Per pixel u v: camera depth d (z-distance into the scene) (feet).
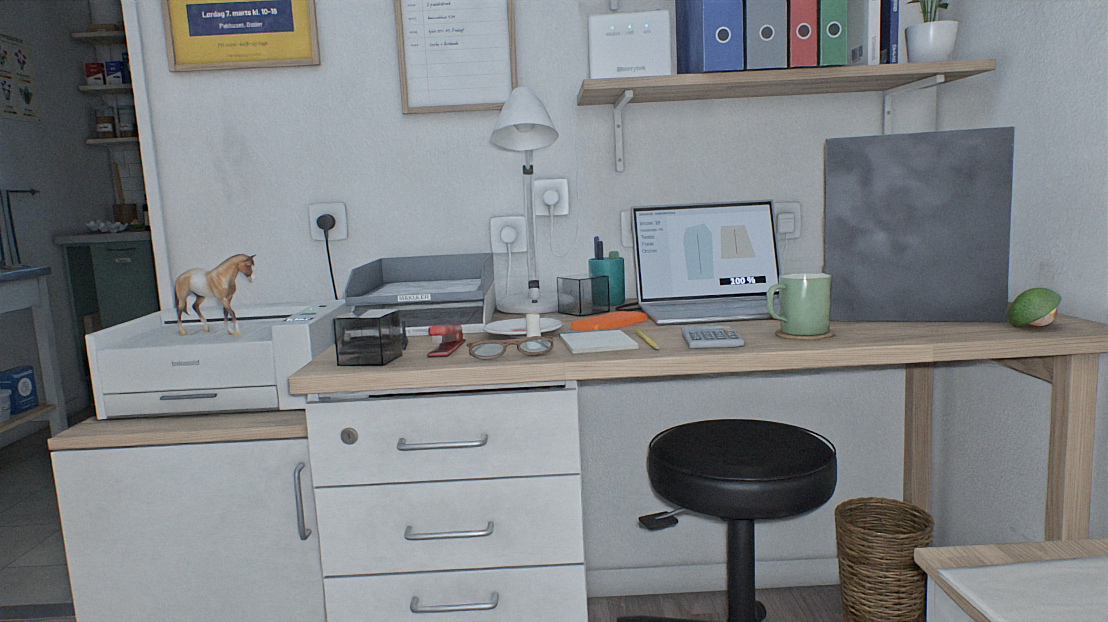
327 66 5.596
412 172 5.718
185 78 5.595
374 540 3.967
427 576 4.001
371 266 5.339
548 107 5.660
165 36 5.501
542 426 3.887
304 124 5.656
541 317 5.138
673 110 5.675
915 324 4.252
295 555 4.398
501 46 5.569
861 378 6.002
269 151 5.682
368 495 3.930
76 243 12.782
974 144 4.098
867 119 5.704
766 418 6.041
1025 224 4.708
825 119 5.700
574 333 4.355
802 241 5.834
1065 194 4.335
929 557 3.590
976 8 5.112
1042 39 4.463
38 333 10.143
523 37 5.583
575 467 3.922
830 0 4.655
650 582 6.195
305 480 4.331
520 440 3.897
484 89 5.613
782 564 6.186
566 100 5.654
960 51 5.330
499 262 5.828
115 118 14.224
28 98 12.133
